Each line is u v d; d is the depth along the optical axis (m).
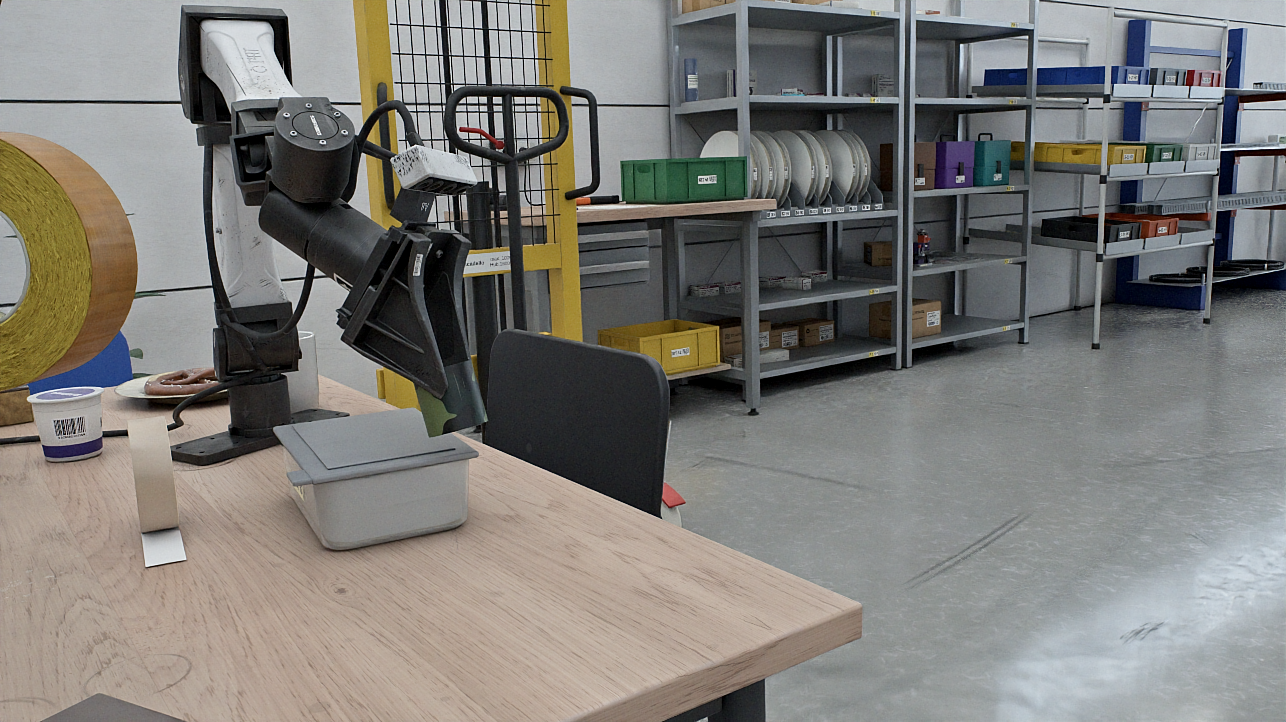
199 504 0.928
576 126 4.416
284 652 0.632
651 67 4.604
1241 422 3.892
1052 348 5.489
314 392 1.265
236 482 0.992
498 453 1.062
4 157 0.512
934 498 3.149
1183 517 2.914
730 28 4.837
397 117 3.949
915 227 5.747
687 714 0.663
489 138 2.585
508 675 0.594
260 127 0.844
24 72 3.226
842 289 4.891
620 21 4.478
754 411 4.270
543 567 0.753
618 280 3.744
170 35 3.454
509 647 0.629
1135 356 5.201
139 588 0.740
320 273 3.851
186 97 1.016
